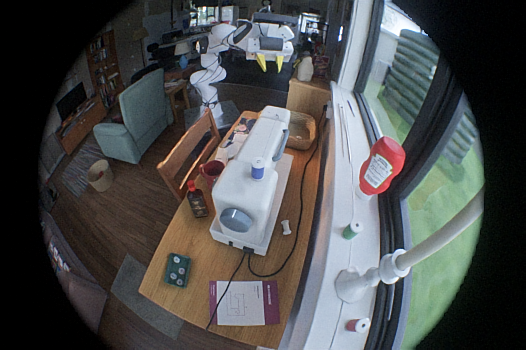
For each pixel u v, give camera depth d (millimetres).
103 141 1409
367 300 248
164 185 1617
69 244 1025
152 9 2173
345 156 474
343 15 828
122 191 1529
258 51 439
